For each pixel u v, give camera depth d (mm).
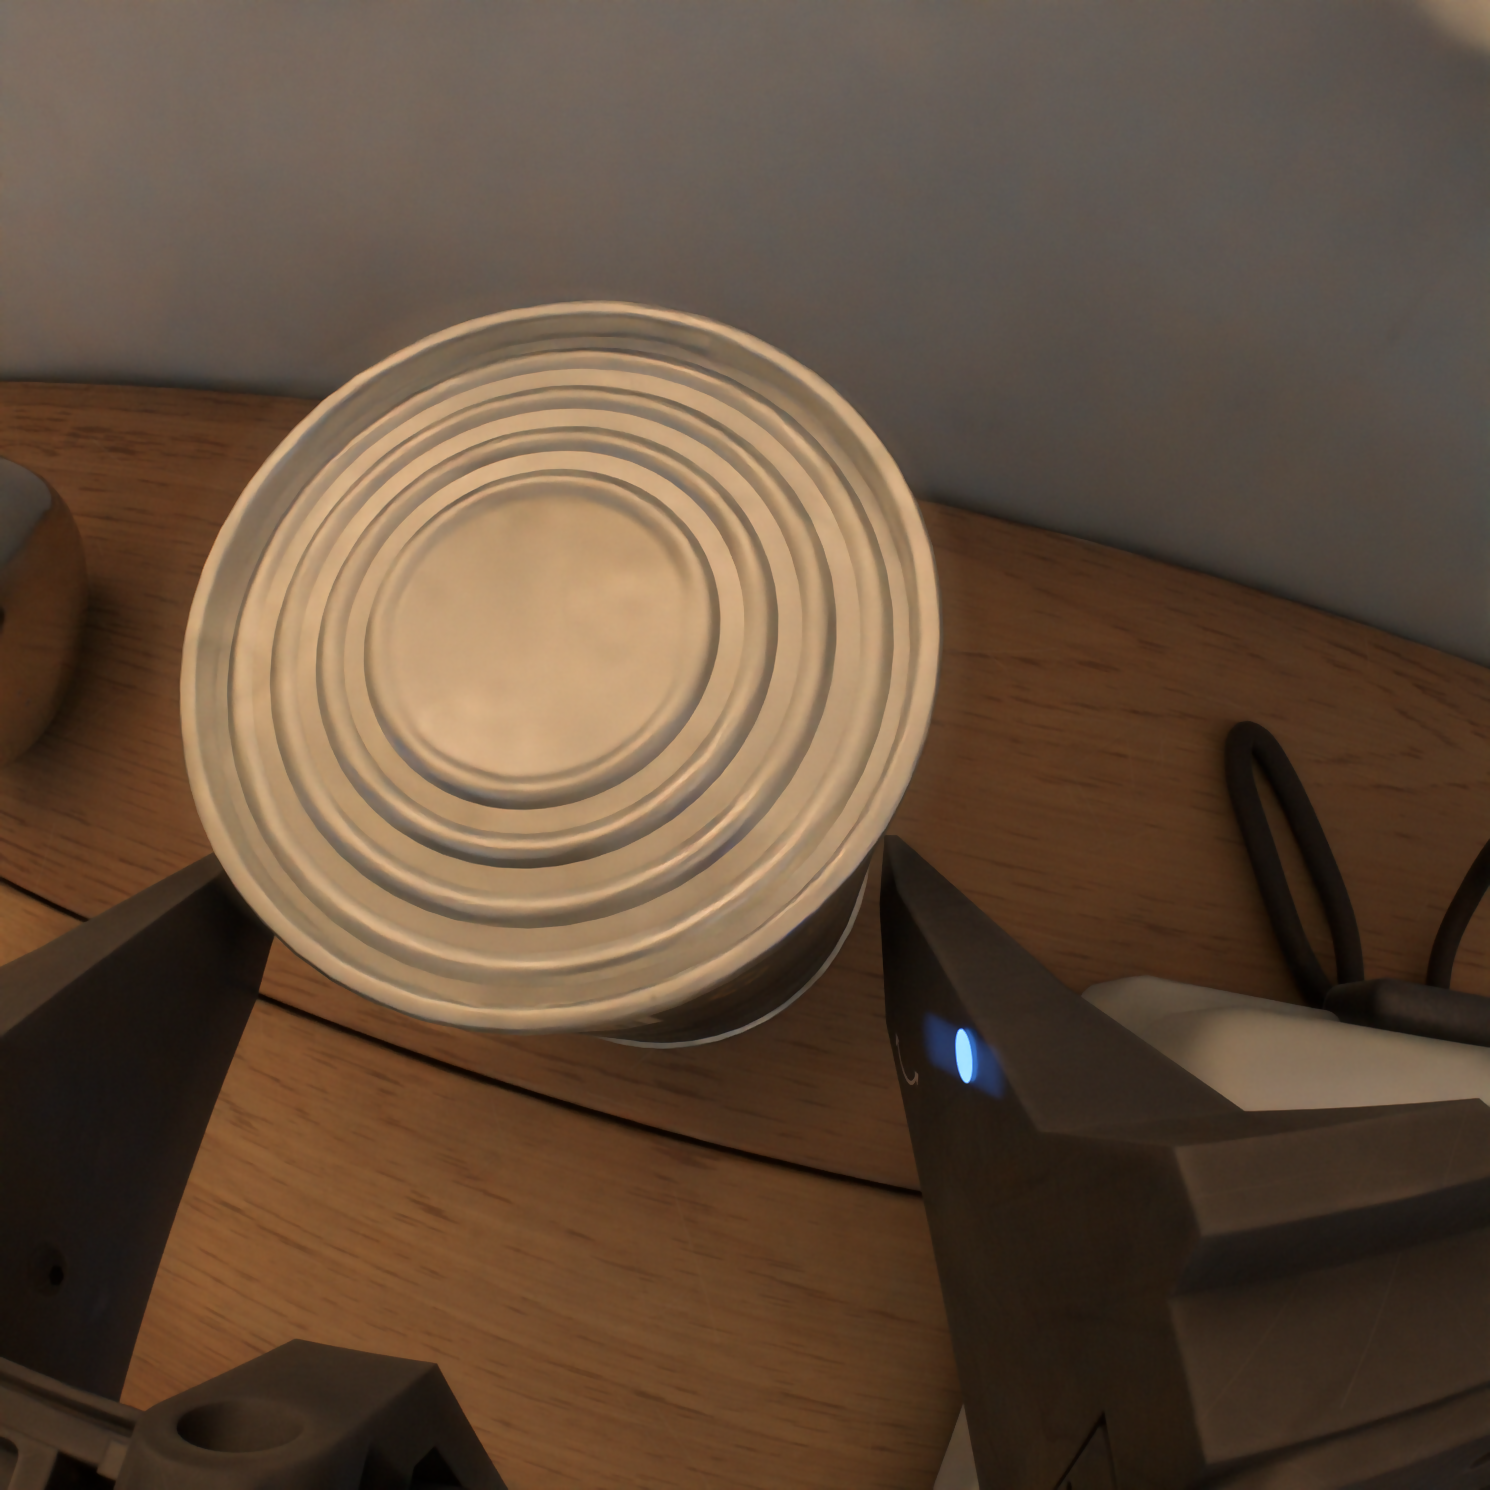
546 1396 192
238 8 132
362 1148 208
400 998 98
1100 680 229
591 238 189
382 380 120
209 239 205
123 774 234
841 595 112
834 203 166
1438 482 179
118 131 165
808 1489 184
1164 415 196
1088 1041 80
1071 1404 60
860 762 106
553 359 122
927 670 105
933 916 103
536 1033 97
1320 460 190
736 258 187
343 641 113
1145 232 150
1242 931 212
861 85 137
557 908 103
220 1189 206
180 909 104
